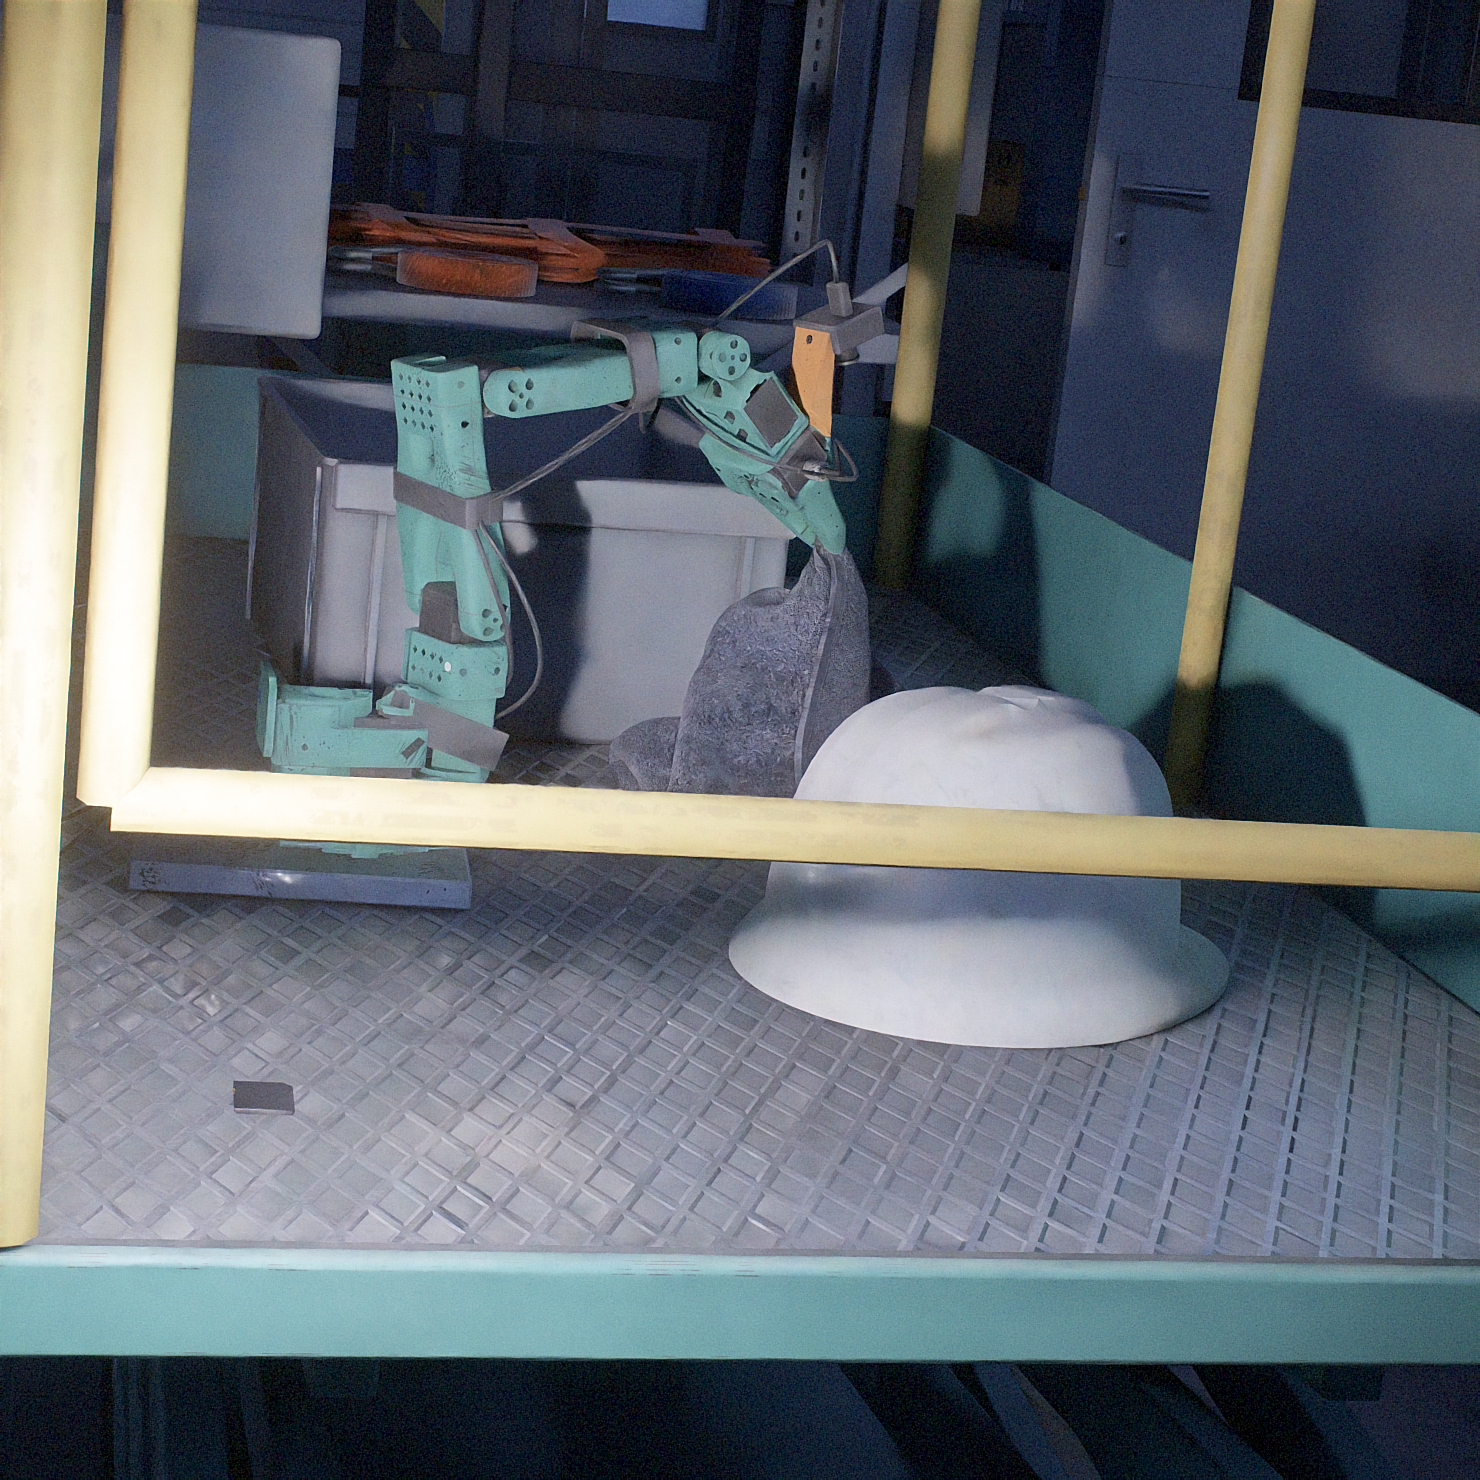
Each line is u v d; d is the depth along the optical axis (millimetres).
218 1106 1193
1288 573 5082
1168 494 5003
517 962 1416
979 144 4962
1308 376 5001
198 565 2304
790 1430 2099
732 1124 1234
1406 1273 1161
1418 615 5150
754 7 5383
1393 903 1609
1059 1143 1252
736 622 1707
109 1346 1057
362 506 1771
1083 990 1388
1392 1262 1167
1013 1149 1240
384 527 1780
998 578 2305
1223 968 1500
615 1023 1344
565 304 2959
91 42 953
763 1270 1102
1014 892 1369
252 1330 1067
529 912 1498
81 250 969
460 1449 2020
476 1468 1996
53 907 1025
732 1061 1310
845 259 5108
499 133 5019
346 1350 1076
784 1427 2102
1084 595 2112
